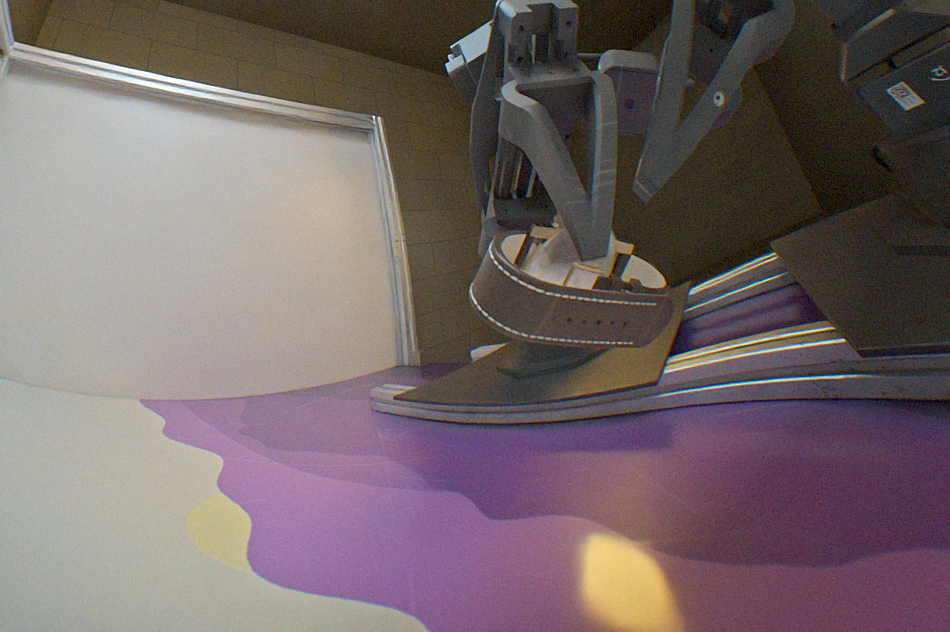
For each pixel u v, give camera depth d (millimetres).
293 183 892
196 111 916
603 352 188
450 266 1820
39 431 253
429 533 73
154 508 142
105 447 258
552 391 175
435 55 2672
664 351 98
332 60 2470
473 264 1880
